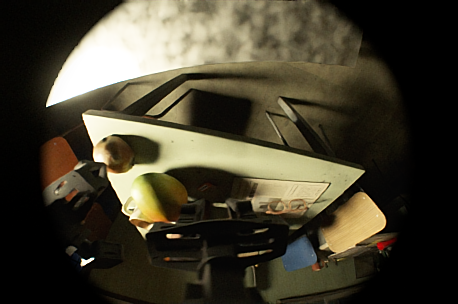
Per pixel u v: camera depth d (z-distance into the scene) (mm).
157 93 509
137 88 900
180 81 746
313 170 353
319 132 1090
